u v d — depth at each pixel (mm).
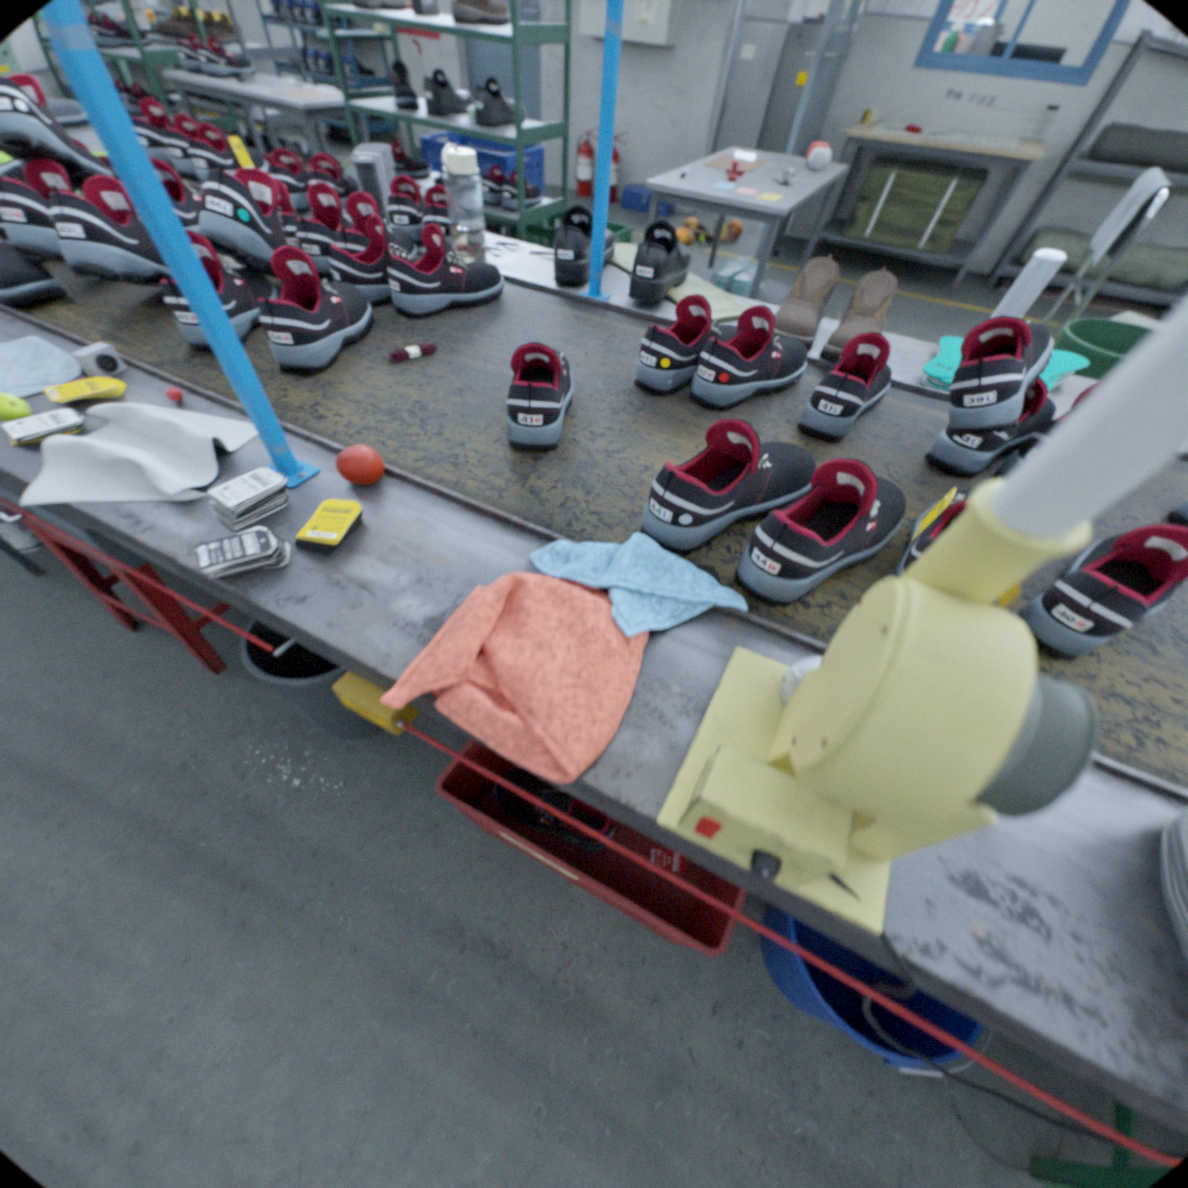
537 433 825
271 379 964
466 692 540
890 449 946
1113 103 3237
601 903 1086
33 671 1347
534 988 987
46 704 1292
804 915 481
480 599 584
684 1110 897
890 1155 883
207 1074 890
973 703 280
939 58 3453
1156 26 2952
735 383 953
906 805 304
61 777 1183
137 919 1021
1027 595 722
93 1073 884
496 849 1141
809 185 2296
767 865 409
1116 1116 819
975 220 3834
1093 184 3487
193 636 1274
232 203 956
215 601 1529
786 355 1014
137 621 1460
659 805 502
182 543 683
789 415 1002
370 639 604
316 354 961
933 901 463
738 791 411
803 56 5421
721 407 985
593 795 527
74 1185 796
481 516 755
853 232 3716
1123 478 245
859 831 447
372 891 1073
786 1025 978
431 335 1125
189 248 556
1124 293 3497
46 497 721
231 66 2911
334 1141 850
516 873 1113
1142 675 644
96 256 941
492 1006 966
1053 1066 972
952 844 496
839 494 693
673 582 655
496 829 930
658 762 530
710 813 414
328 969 987
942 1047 788
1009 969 435
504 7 2286
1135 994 431
